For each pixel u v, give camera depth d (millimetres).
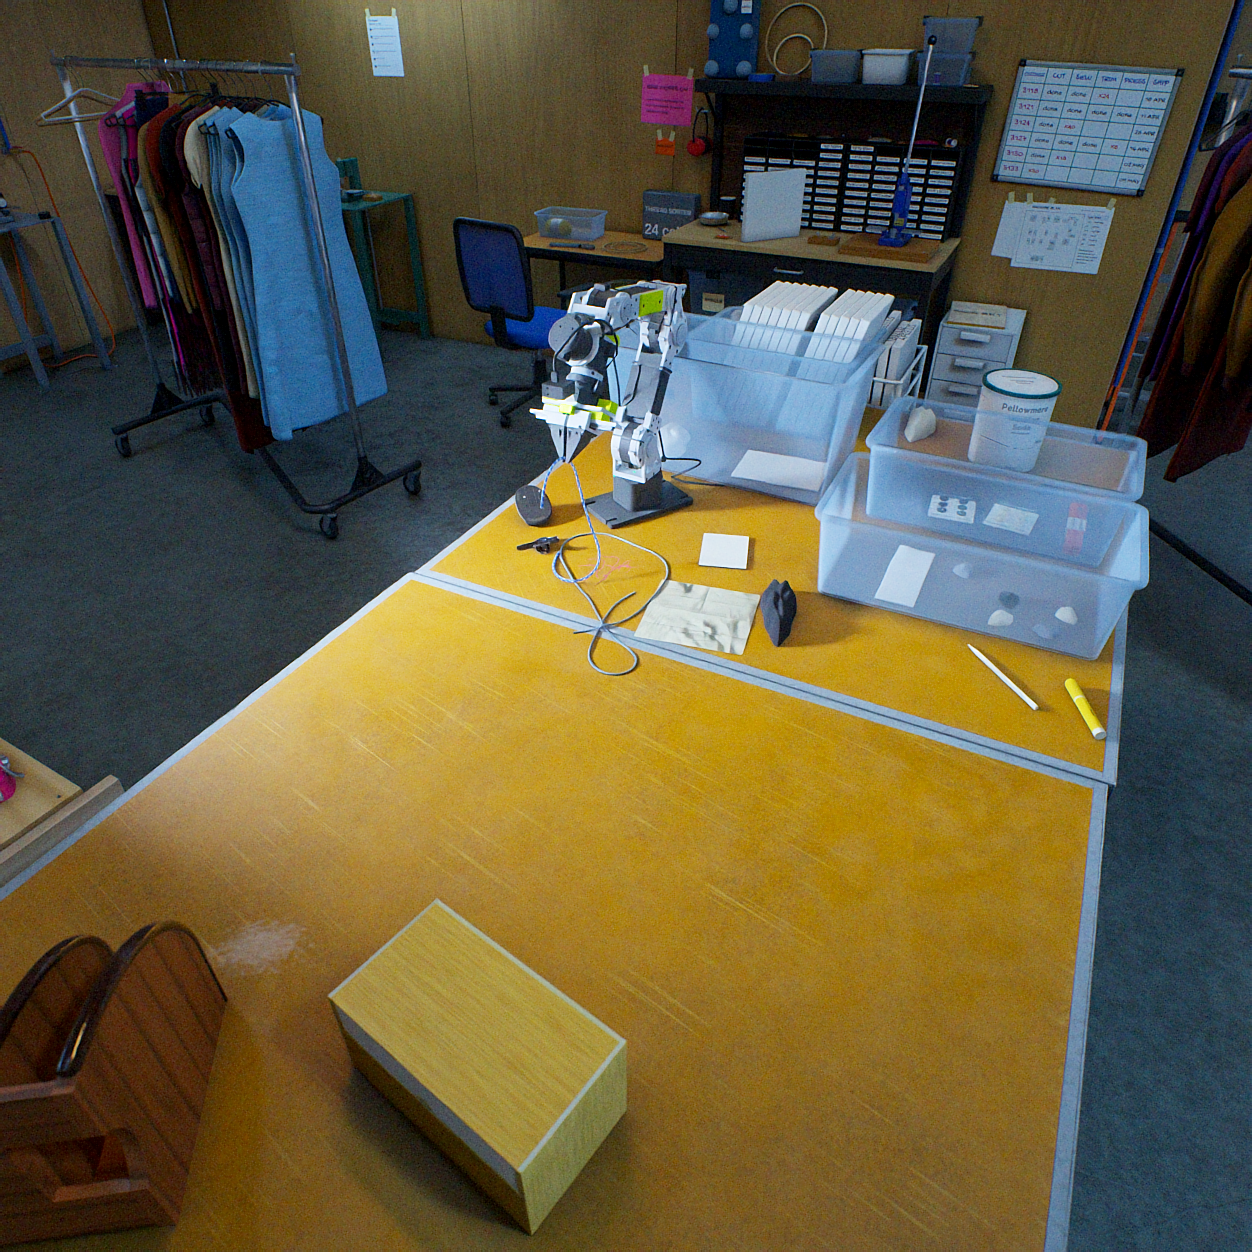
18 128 4921
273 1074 889
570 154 4593
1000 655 1439
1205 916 2073
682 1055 902
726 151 4204
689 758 1253
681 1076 884
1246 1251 1512
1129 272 3717
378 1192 799
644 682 1391
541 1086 748
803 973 976
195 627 3072
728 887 1072
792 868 1094
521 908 1050
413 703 1355
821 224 4031
